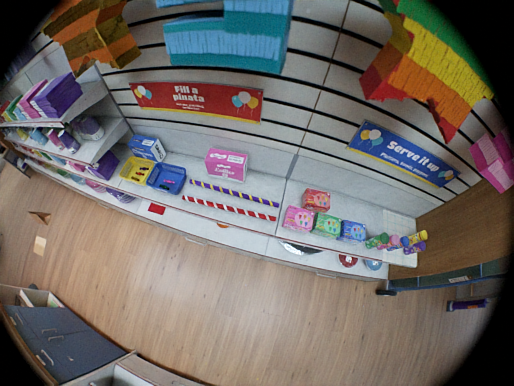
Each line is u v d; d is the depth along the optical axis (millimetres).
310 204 854
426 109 364
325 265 1093
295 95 539
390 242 728
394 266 1009
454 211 585
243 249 1136
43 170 1392
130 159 986
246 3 197
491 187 334
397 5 109
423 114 385
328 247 850
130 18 334
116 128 824
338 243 858
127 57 364
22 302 608
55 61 444
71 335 725
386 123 492
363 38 298
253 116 670
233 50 291
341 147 678
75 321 926
